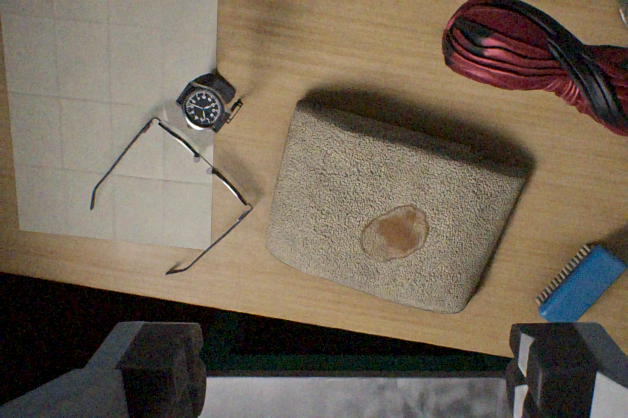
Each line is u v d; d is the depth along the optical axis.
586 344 0.095
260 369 0.708
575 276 0.586
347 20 0.545
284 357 0.730
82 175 0.607
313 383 0.688
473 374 0.683
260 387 0.693
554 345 0.095
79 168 0.605
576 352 0.092
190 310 1.683
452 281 0.587
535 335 0.098
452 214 0.556
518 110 0.566
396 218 0.552
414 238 0.558
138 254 0.635
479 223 0.569
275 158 0.593
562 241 0.608
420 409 0.693
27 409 0.081
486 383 0.677
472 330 0.648
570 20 0.537
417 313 0.644
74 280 0.649
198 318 1.691
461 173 0.546
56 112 0.586
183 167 0.599
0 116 0.591
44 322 1.719
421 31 0.546
